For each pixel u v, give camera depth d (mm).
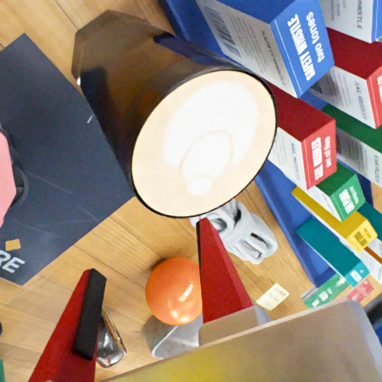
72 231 355
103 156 323
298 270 663
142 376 63
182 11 281
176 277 405
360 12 248
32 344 423
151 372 63
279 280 649
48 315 408
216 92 169
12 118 268
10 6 230
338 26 274
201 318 582
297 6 209
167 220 413
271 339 56
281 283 660
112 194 352
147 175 177
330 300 803
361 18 251
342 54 301
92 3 251
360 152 395
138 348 545
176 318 407
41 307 396
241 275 572
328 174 329
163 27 284
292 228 558
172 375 61
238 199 455
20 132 276
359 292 889
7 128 270
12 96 259
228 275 100
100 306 133
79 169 319
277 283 652
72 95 279
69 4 244
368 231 449
